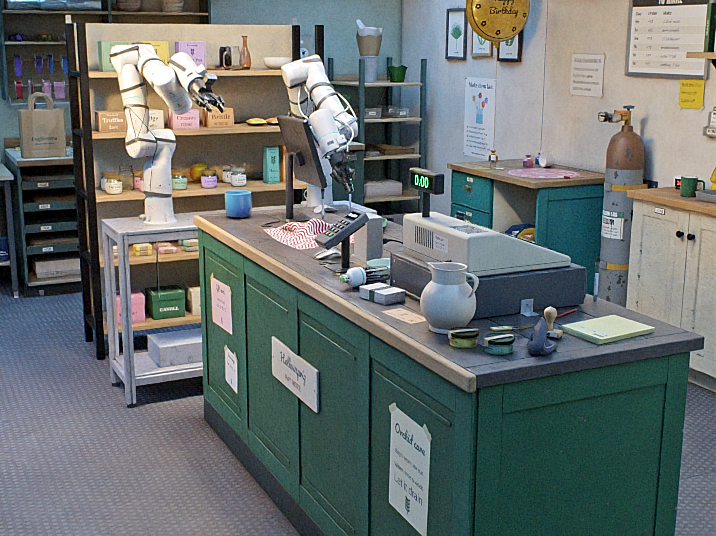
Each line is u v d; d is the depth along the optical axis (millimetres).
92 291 5035
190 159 5458
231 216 4009
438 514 2398
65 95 6779
